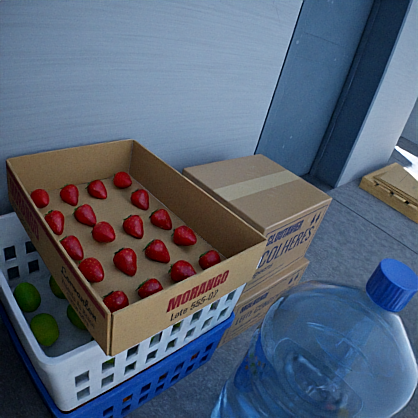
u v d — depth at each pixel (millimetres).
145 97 654
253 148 1032
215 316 612
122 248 477
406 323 1025
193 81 716
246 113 911
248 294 748
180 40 629
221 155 939
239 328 822
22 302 529
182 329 539
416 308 1104
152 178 653
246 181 758
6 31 401
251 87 863
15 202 500
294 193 769
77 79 530
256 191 729
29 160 529
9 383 578
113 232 503
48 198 534
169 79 669
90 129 606
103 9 486
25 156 520
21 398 562
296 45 883
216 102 805
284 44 852
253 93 883
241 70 800
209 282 425
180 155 823
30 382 597
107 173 670
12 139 504
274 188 764
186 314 433
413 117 3633
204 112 796
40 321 498
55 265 407
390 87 1631
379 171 2079
